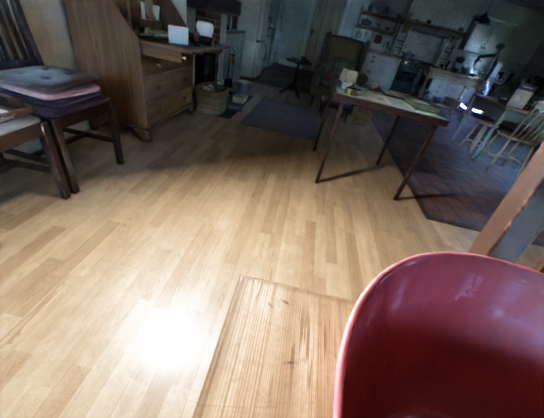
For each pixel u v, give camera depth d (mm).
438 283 216
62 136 1320
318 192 2052
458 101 6071
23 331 892
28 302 972
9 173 1536
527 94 3100
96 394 795
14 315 927
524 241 348
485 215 2299
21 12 1377
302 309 311
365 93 1950
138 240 1315
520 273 211
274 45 6680
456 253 207
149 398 812
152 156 2012
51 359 844
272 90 4698
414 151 3405
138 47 1790
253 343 268
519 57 7054
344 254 1529
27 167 1355
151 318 1013
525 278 211
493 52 6811
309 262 1423
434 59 7327
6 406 728
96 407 770
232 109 3299
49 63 1731
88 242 1245
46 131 1231
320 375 255
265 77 5617
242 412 219
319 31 7343
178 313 1051
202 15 3369
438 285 217
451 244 1826
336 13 7060
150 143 2177
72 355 864
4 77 1213
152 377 858
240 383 236
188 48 1851
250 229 1548
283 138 2851
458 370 242
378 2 6809
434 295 222
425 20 6548
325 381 251
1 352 831
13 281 1024
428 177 2763
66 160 1380
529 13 6515
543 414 215
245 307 299
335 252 1528
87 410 761
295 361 261
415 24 6604
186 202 1636
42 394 769
